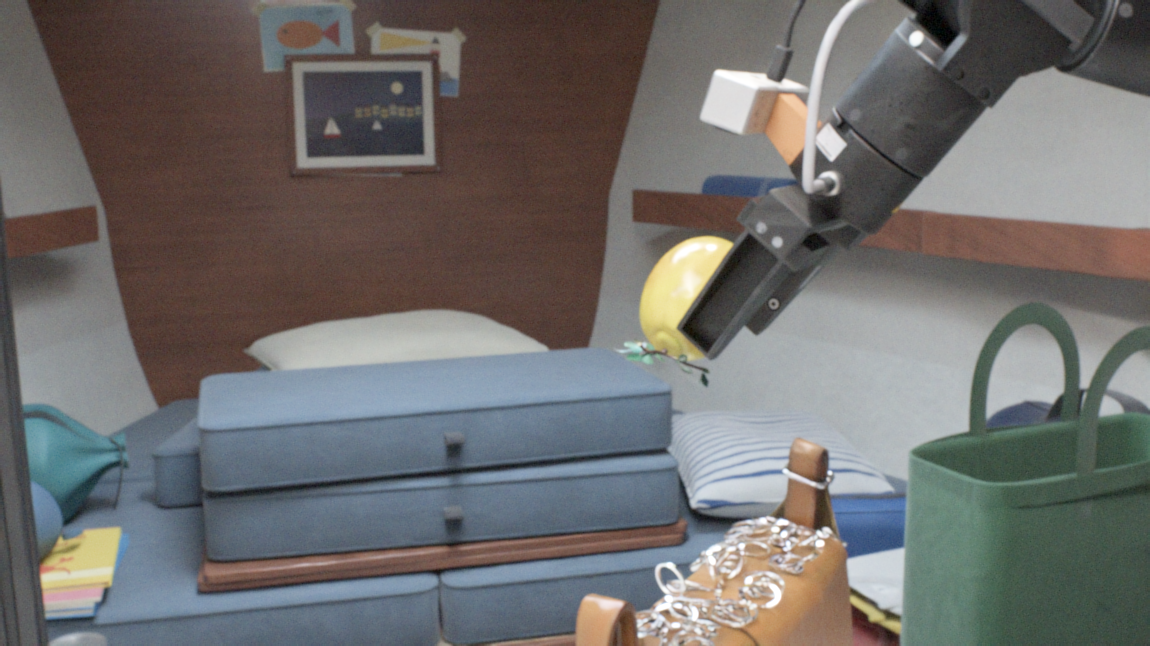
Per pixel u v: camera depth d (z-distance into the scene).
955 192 2.099
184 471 1.917
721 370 2.566
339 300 2.782
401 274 2.807
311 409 1.623
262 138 2.674
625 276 2.859
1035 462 1.264
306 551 1.629
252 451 1.574
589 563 1.693
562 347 2.937
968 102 0.529
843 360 2.298
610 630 0.499
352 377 1.802
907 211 1.994
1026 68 0.511
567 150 2.852
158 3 2.569
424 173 2.778
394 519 1.647
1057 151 1.947
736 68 2.599
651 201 2.543
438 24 2.725
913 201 2.169
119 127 2.595
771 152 2.478
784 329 2.431
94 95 2.570
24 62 2.447
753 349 2.496
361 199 2.753
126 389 2.617
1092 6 0.496
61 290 2.441
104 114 2.582
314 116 2.687
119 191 2.618
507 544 1.680
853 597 1.403
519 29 2.772
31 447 1.759
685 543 1.760
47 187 2.429
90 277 2.551
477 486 1.664
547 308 2.910
